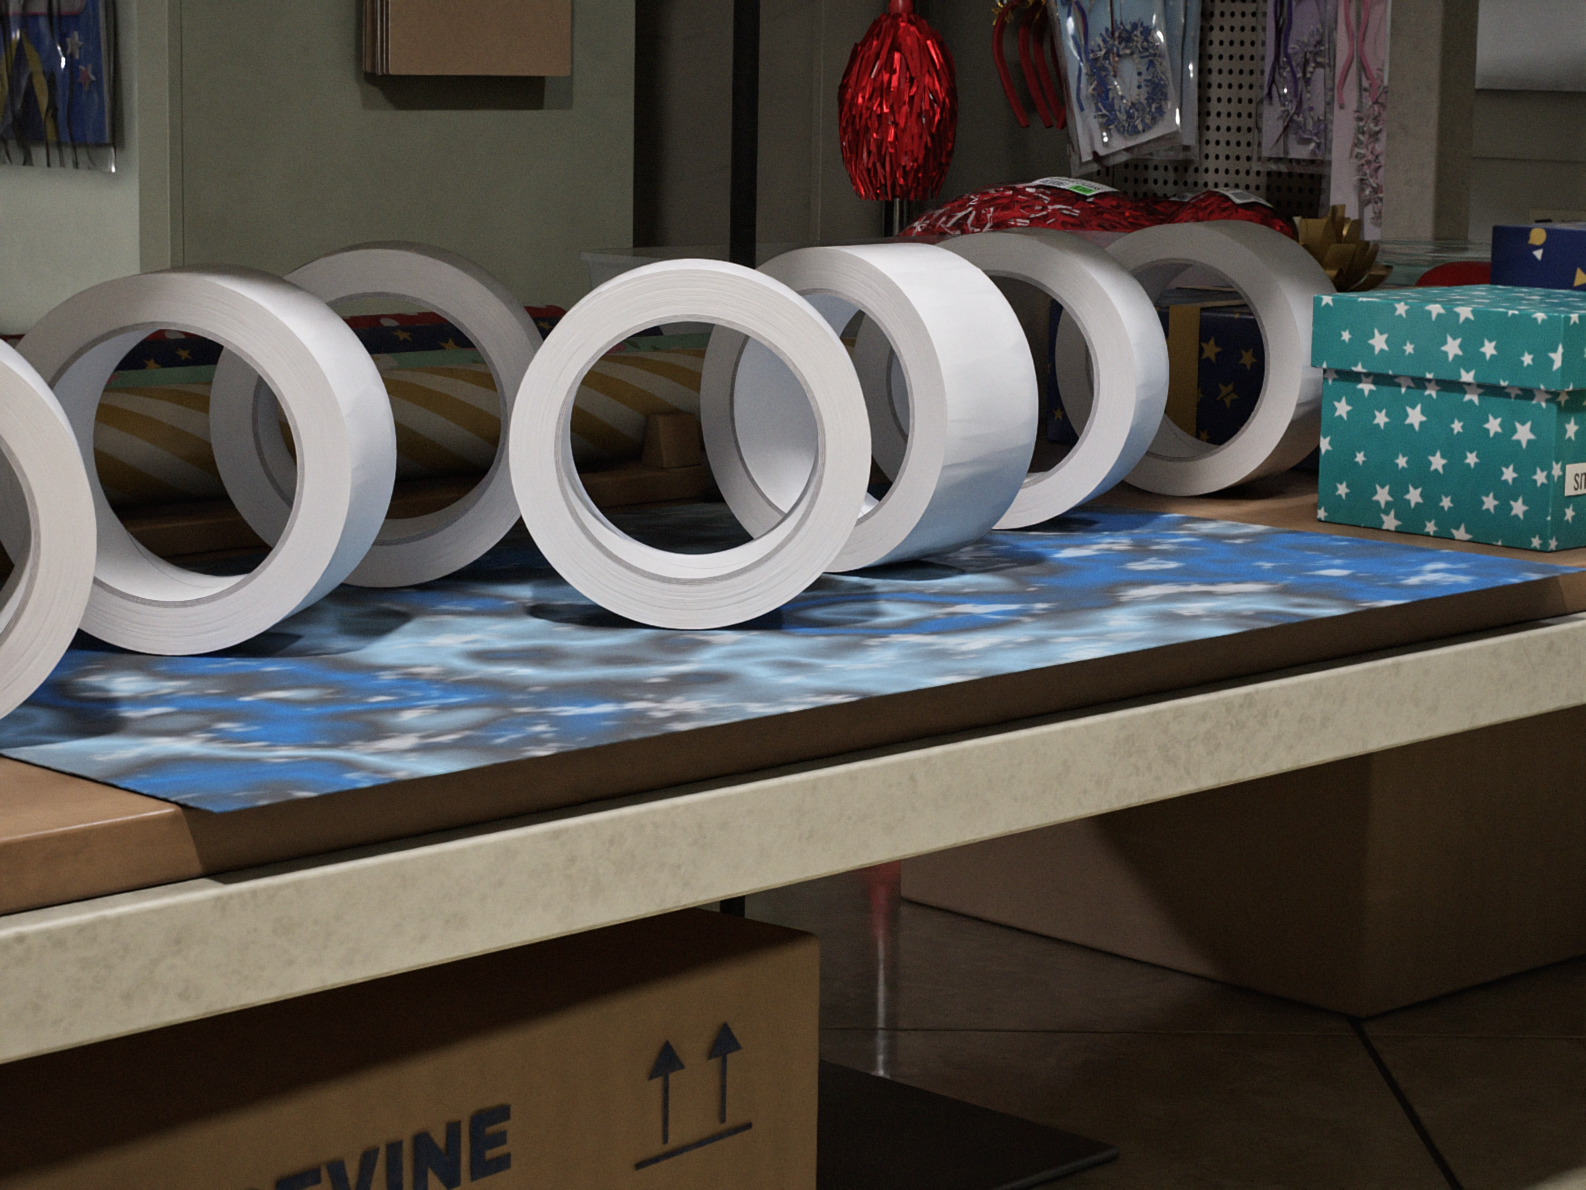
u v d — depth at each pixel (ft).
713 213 15.653
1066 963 5.505
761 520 3.842
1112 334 4.065
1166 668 3.462
